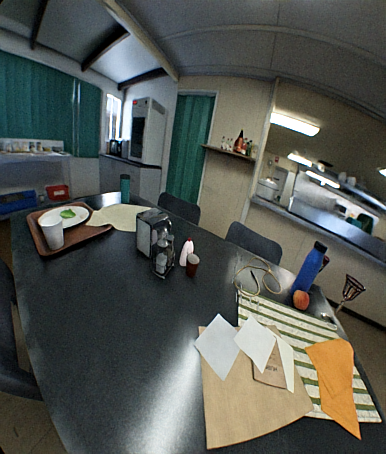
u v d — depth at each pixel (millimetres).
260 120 1581
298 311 443
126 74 1996
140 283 402
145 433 144
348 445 116
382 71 492
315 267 437
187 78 1860
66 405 127
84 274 350
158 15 912
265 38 897
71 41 1078
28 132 1168
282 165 4642
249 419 180
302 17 583
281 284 582
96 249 455
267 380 236
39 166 1471
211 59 1413
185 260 525
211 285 482
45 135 1401
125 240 561
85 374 175
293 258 1769
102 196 908
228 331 337
